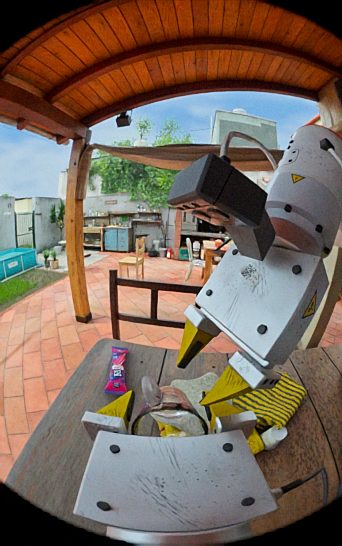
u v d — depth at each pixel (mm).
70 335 1577
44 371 1018
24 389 750
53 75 432
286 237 101
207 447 61
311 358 489
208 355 558
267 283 106
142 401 360
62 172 5464
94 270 3757
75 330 1678
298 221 100
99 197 5684
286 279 96
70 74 523
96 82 760
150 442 64
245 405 321
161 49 494
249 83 984
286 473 119
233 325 110
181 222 4906
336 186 91
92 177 5480
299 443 191
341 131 675
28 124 821
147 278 3537
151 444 62
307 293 81
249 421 81
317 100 896
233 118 6722
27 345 1223
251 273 122
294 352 540
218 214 83
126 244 5605
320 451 136
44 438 164
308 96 895
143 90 1080
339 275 1158
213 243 3343
